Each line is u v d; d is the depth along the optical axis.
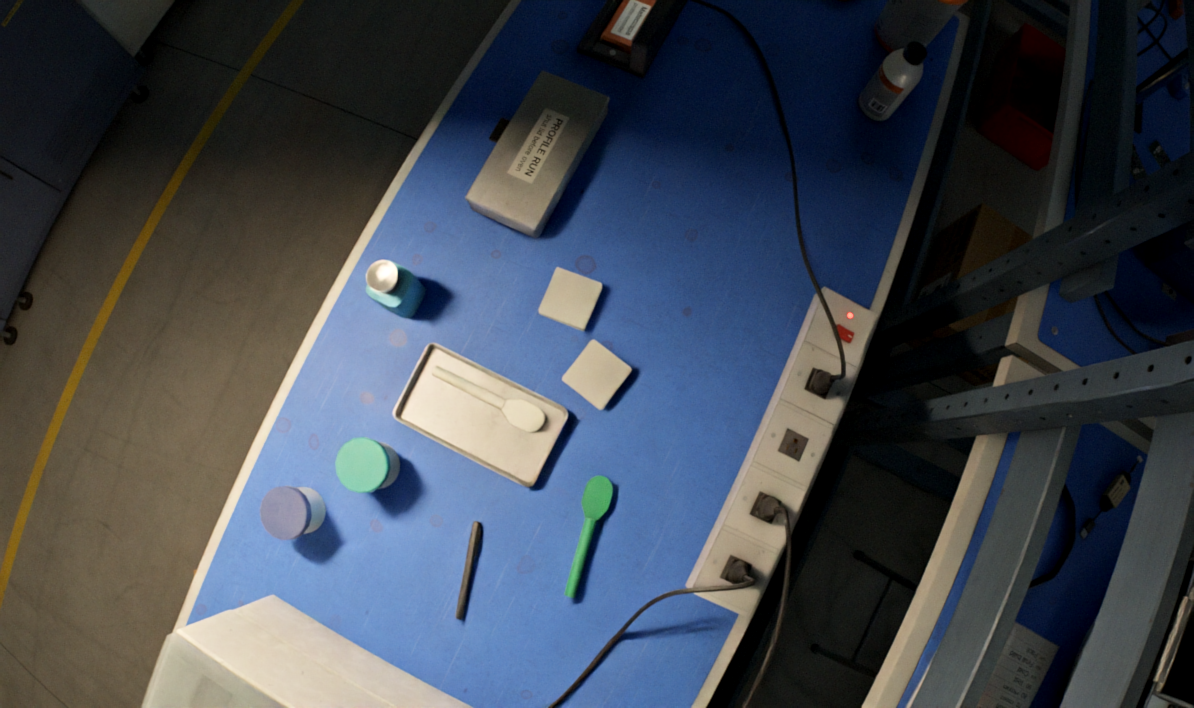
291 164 1.838
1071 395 0.603
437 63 1.891
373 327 0.888
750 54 0.959
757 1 0.977
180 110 1.877
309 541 0.842
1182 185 0.507
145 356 1.745
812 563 1.660
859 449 1.584
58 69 1.444
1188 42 0.592
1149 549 0.457
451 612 0.828
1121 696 0.408
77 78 1.531
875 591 1.646
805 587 1.650
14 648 1.587
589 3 0.974
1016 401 0.712
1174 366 0.454
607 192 0.920
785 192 0.921
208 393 1.728
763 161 0.929
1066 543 0.814
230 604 0.825
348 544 0.842
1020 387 0.715
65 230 1.813
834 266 0.904
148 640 1.610
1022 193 1.835
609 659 0.819
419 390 0.871
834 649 1.622
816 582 1.652
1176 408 0.478
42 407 1.718
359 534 0.844
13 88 1.319
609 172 0.925
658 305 0.894
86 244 1.804
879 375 1.437
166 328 1.758
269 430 0.867
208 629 0.623
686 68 0.954
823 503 1.399
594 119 0.891
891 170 0.929
